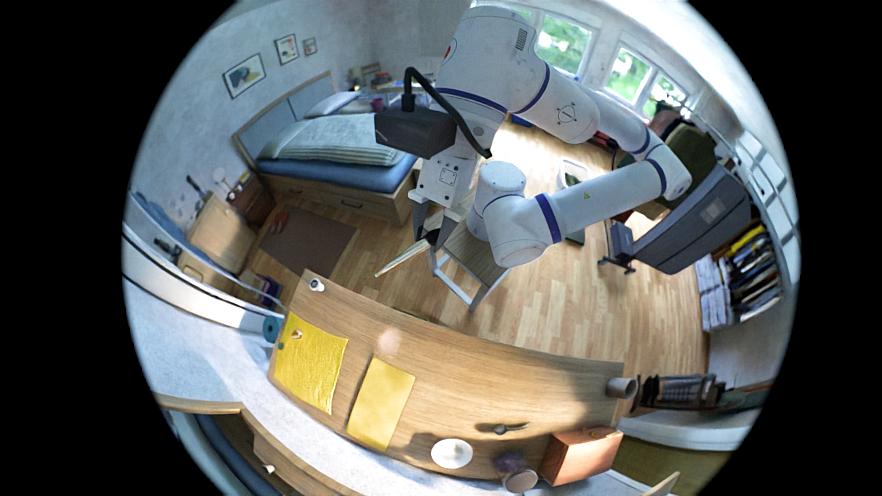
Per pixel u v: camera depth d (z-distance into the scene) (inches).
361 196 48.77
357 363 17.39
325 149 41.29
